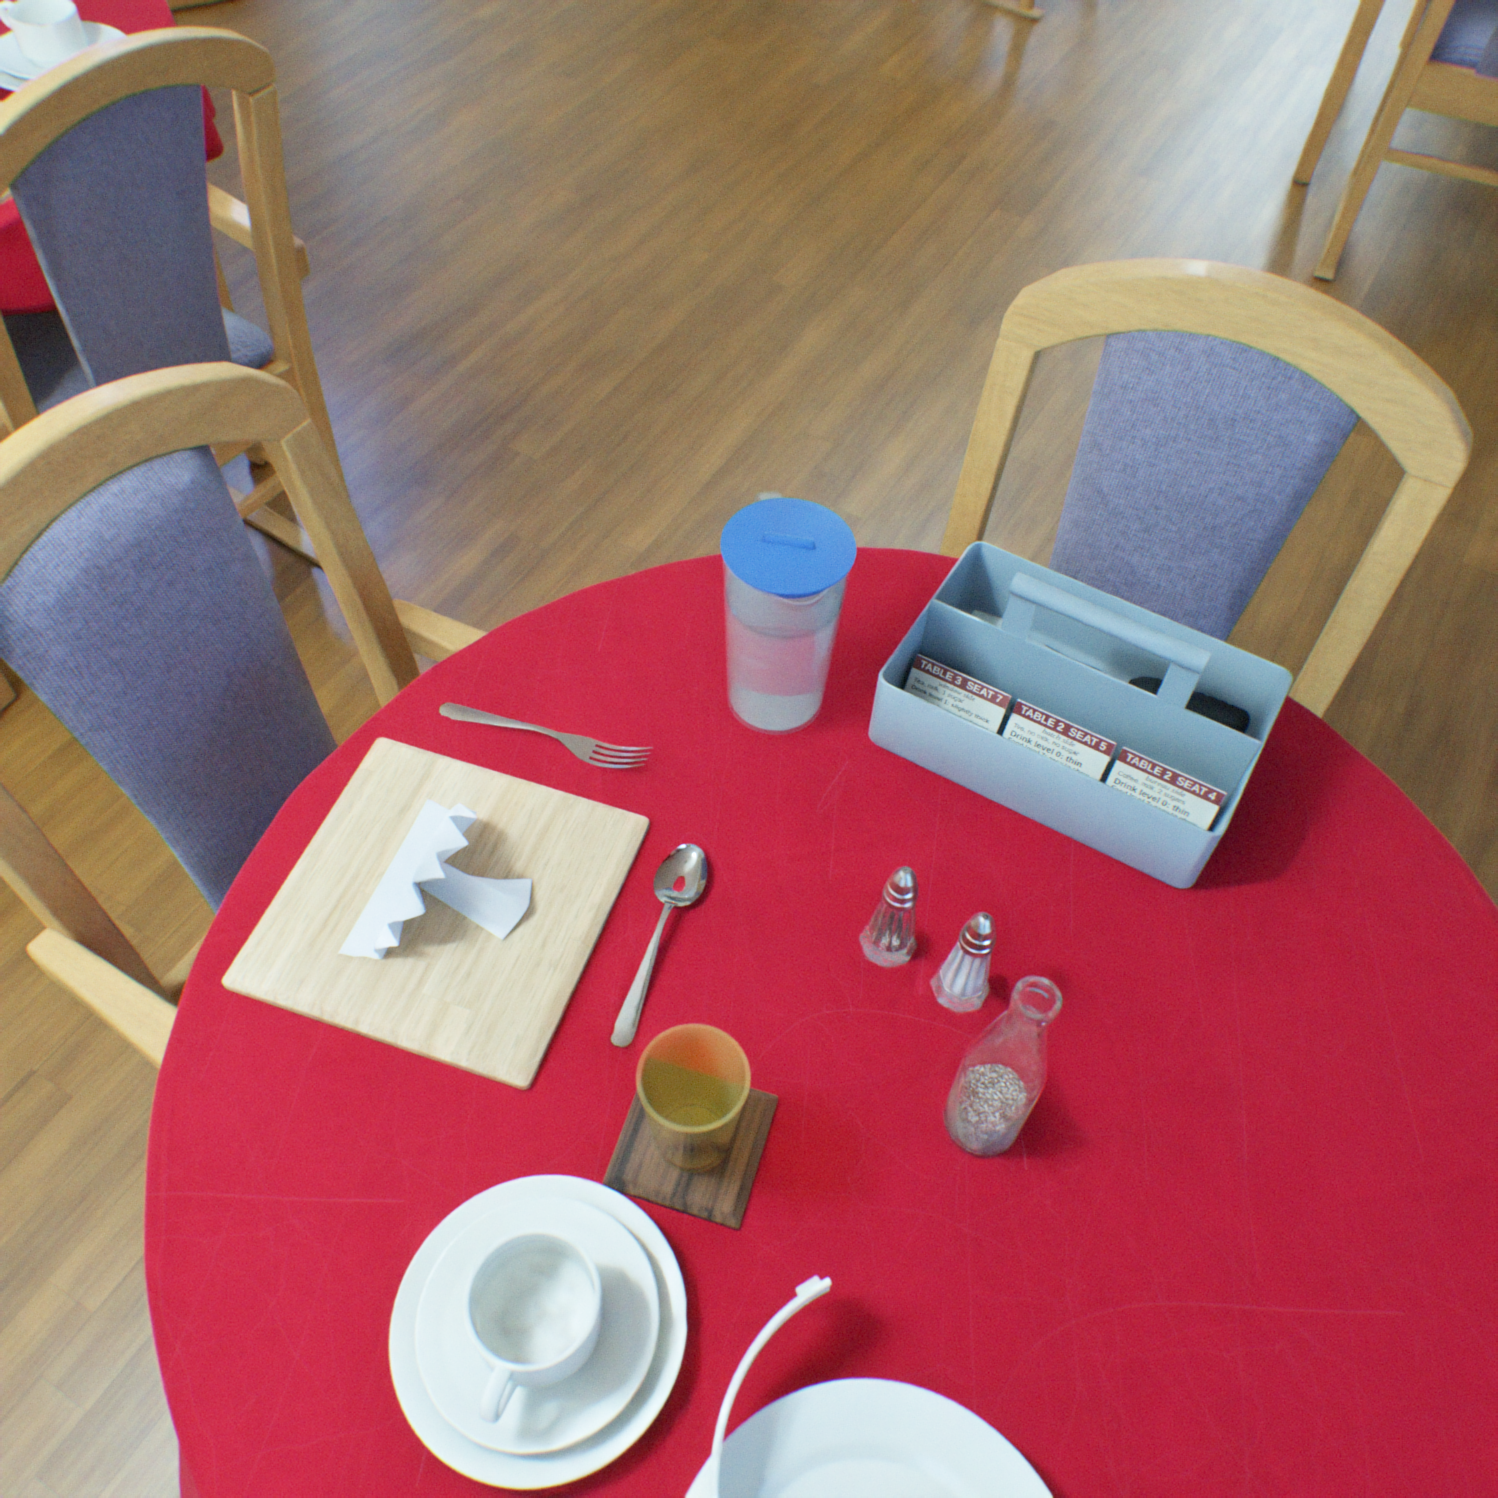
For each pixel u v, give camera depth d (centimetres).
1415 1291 91.7
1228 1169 96.2
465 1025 99.0
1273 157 325.6
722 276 287.5
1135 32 361.1
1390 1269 92.5
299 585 228.8
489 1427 82.3
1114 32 360.6
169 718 118.4
